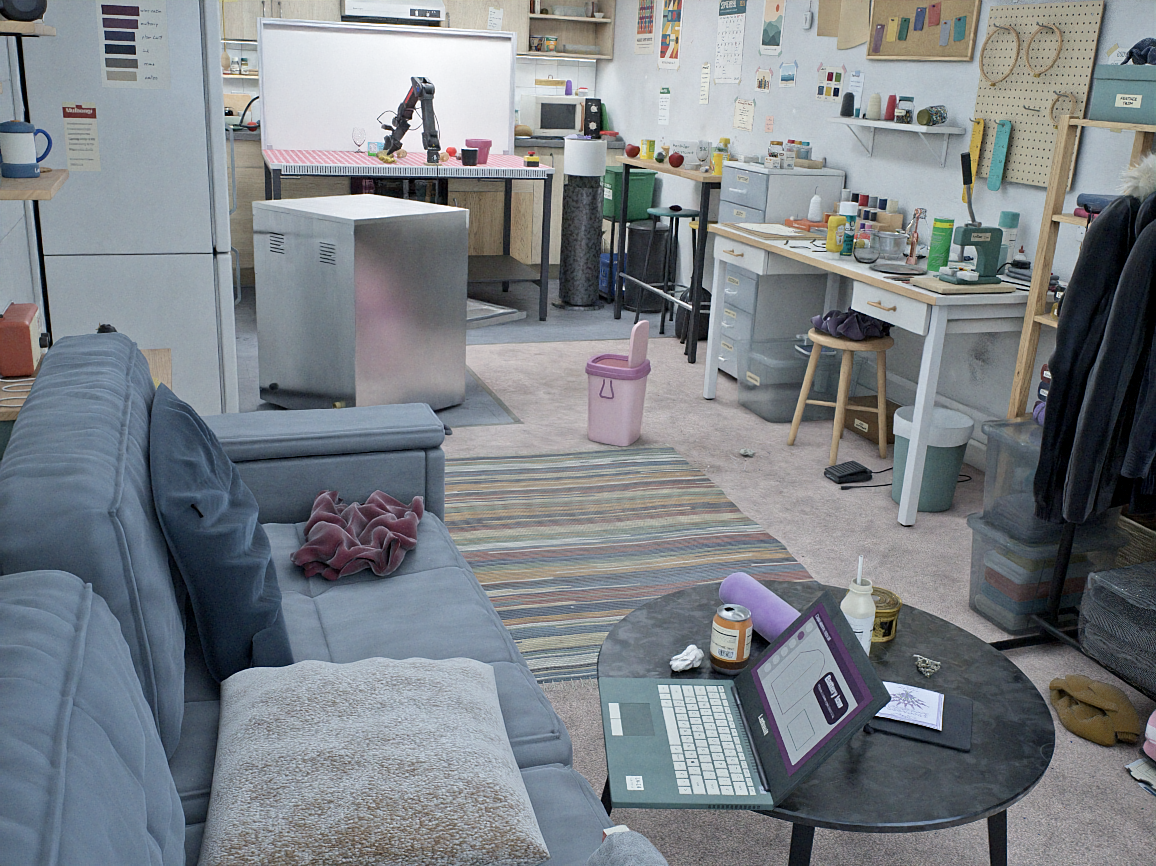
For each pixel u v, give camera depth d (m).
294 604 1.886
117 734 0.956
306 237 3.954
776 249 4.010
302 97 6.083
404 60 6.191
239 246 6.407
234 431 2.193
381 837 1.170
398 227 3.947
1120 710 2.354
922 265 3.733
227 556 1.508
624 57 6.904
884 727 1.640
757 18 5.325
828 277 4.748
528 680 1.684
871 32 4.449
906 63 4.272
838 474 3.791
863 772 1.538
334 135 6.201
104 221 3.605
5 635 0.963
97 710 0.947
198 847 1.269
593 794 1.442
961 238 3.241
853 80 4.610
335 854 1.156
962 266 3.696
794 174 4.603
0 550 1.214
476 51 6.299
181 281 3.748
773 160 4.577
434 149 5.574
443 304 4.225
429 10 6.445
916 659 1.851
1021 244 3.752
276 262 4.095
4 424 2.206
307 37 5.993
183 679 1.498
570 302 6.390
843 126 4.704
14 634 0.967
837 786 1.504
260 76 5.953
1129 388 2.236
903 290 3.318
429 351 4.225
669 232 5.753
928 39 4.117
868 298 3.505
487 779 1.244
